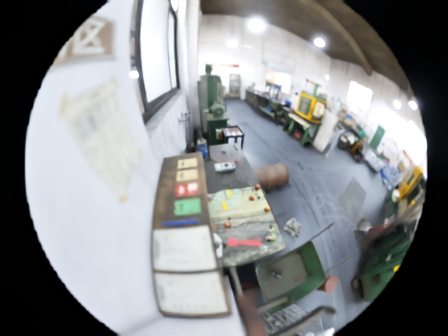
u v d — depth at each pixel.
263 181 1.572
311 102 2.340
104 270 0.065
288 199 1.682
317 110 2.054
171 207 0.408
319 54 4.460
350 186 1.737
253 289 0.610
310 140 2.859
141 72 0.455
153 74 0.662
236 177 0.997
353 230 0.996
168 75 1.093
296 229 1.266
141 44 0.332
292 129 3.273
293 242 1.165
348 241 0.895
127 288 0.085
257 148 2.690
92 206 0.113
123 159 0.256
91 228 0.091
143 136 0.396
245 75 6.036
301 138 2.942
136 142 0.340
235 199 0.833
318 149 2.821
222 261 0.515
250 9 1.928
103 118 0.160
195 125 3.245
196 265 0.257
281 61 5.374
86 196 0.103
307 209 1.513
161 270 0.226
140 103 3.738
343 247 0.861
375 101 2.375
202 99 2.108
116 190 0.206
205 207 0.418
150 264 0.232
